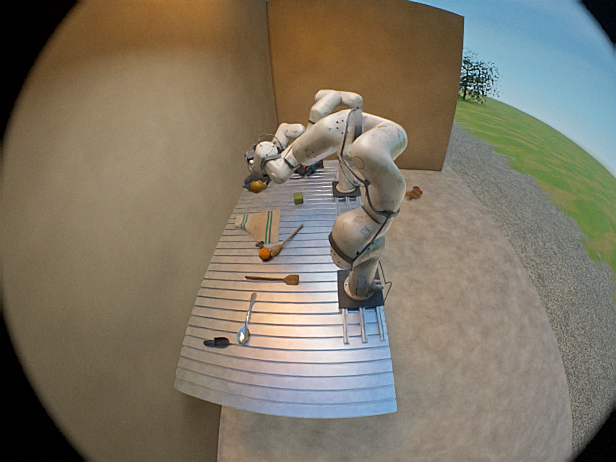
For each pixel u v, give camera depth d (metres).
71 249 0.272
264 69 1.930
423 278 1.723
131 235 0.560
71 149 0.239
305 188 1.396
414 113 2.583
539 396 0.648
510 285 1.529
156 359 0.566
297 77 2.282
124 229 0.523
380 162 0.349
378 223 0.483
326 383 0.553
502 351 1.087
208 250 1.159
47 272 0.164
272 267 0.918
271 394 0.517
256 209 1.244
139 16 0.258
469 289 1.580
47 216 0.176
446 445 0.665
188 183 0.950
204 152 1.079
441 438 0.719
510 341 1.127
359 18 1.683
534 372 0.834
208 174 1.149
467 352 1.166
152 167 0.664
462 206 2.491
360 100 0.924
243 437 0.788
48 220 0.180
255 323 0.727
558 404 0.469
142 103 0.516
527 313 1.263
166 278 0.757
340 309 0.761
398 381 1.102
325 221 1.140
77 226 0.301
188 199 0.958
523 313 1.276
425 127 2.716
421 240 2.067
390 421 0.892
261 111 2.027
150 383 0.474
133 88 0.437
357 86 2.370
